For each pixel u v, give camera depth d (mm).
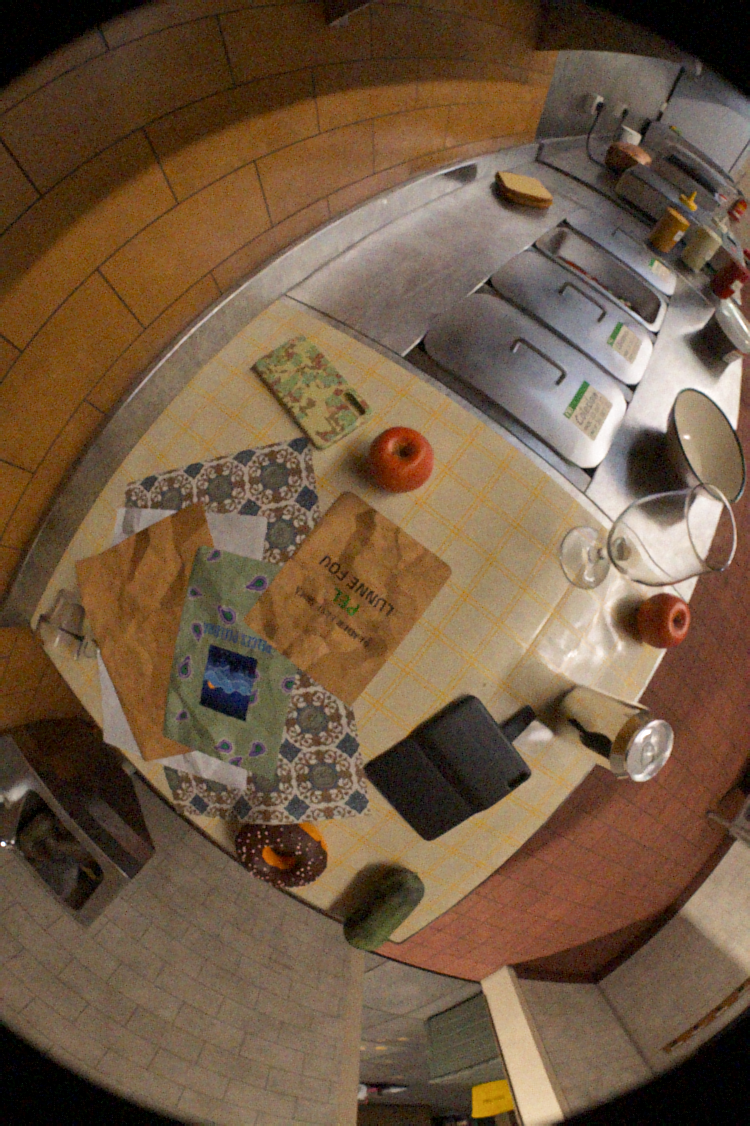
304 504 353
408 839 307
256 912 816
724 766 1070
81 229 139
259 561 345
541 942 977
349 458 360
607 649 329
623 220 437
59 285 163
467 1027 667
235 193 224
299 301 393
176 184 170
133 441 362
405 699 329
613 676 325
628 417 365
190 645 333
